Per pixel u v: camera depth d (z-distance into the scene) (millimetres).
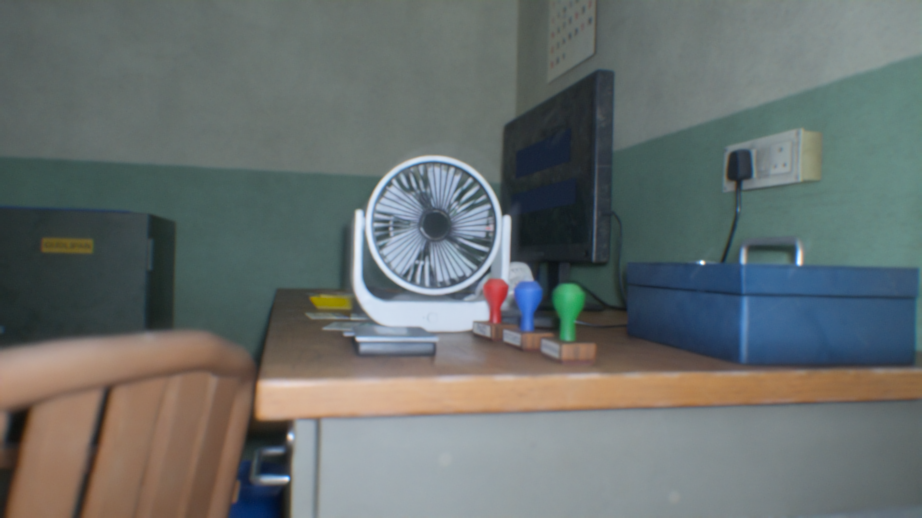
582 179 1187
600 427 581
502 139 2205
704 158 1207
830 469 638
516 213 1518
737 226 1115
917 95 802
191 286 1978
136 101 1942
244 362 524
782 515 625
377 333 656
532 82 2065
